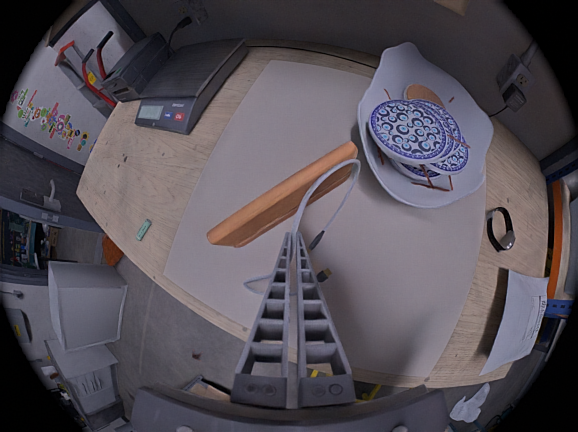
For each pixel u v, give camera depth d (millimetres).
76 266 911
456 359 187
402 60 235
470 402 525
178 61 353
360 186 278
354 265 257
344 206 276
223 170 316
